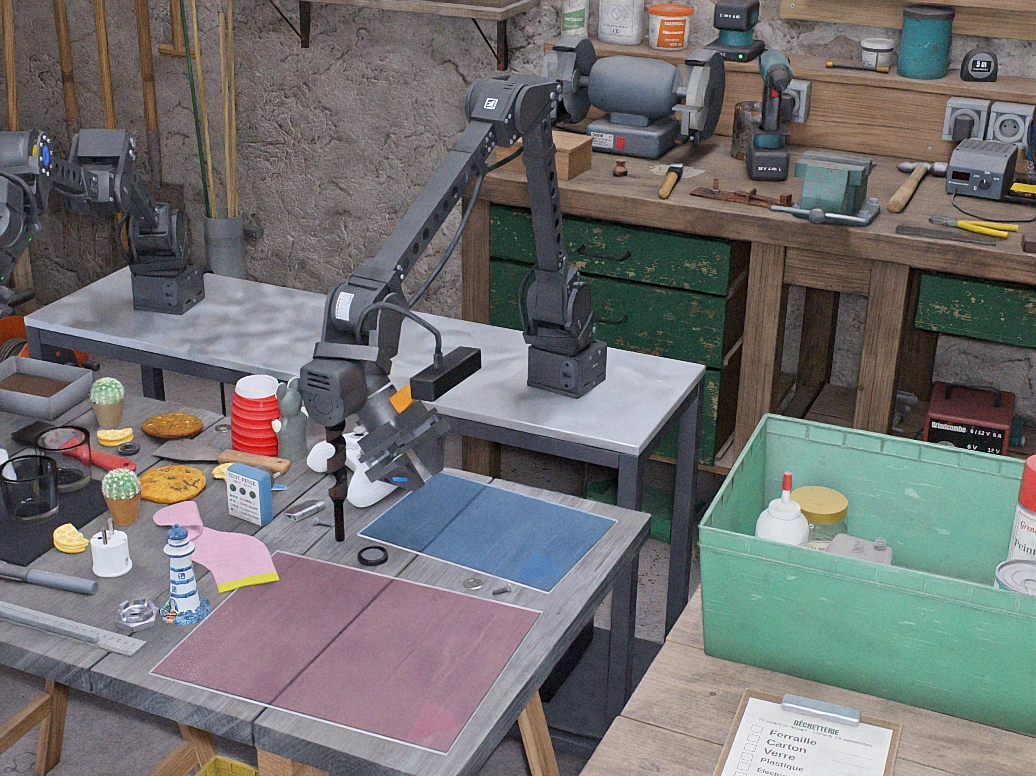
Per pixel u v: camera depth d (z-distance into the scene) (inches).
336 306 66.42
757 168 116.49
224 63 156.32
